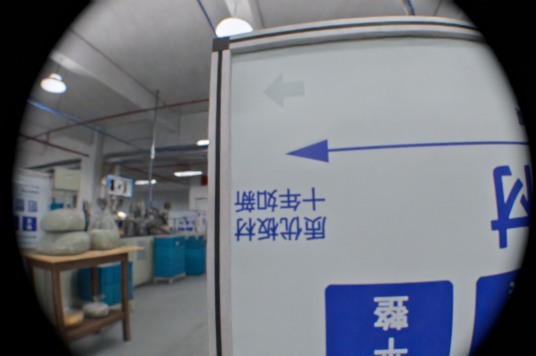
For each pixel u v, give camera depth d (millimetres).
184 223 4637
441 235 263
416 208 272
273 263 294
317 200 295
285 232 297
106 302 2024
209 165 315
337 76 312
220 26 2203
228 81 328
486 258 248
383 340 259
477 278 247
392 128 290
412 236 269
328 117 306
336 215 288
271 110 322
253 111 327
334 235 286
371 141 292
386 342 258
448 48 288
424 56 293
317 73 317
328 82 313
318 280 282
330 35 310
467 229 257
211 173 313
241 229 307
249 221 307
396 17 296
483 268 247
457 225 260
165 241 3510
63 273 2100
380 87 299
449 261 257
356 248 279
